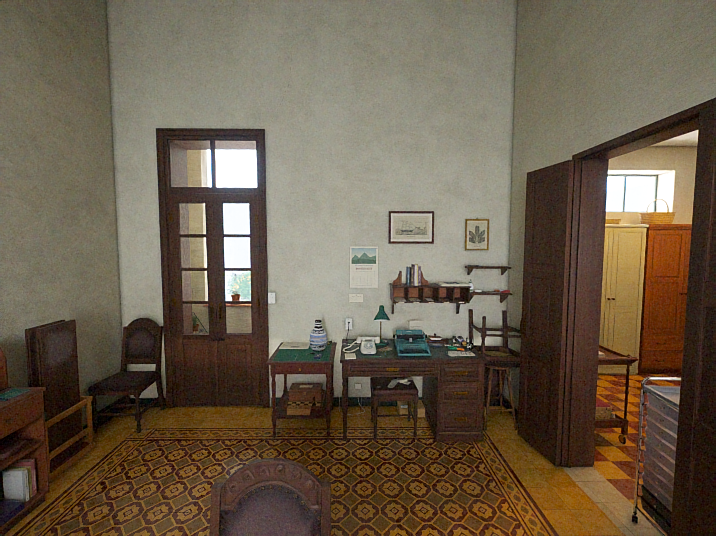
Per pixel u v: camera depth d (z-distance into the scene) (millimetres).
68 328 2594
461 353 2981
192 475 2475
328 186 3381
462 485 2376
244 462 2623
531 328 2823
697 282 1502
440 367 2865
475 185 3397
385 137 3354
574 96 2426
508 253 3449
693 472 1518
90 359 3039
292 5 3257
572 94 2448
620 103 2009
